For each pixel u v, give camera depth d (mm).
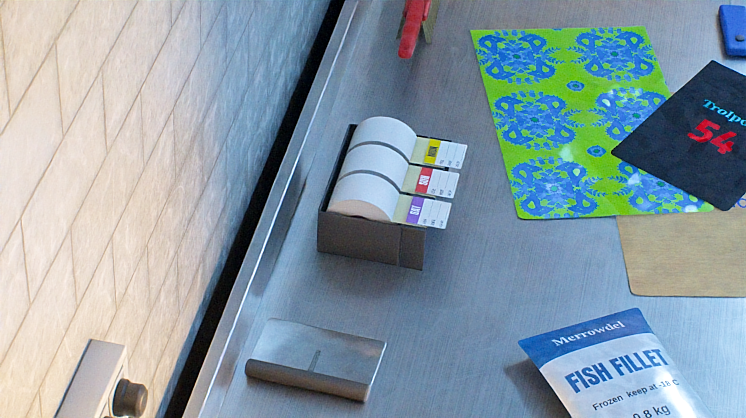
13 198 1381
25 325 1469
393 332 2225
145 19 1668
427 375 2174
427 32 2664
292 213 2371
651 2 2791
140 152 1736
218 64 2005
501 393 2158
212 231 2133
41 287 1494
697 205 2431
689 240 2380
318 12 2590
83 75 1505
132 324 1826
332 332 2218
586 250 2357
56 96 1443
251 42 2162
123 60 1619
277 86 2379
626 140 2526
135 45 1650
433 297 2275
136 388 1656
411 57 2651
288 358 2172
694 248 2369
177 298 2011
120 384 1656
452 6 2754
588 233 2382
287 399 2133
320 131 2480
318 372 2155
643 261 2344
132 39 1636
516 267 2325
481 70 2633
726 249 2371
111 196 1661
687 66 2671
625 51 2689
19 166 1382
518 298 2282
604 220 2403
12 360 1451
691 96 2613
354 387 2126
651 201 2433
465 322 2245
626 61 2670
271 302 2253
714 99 2611
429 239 2356
